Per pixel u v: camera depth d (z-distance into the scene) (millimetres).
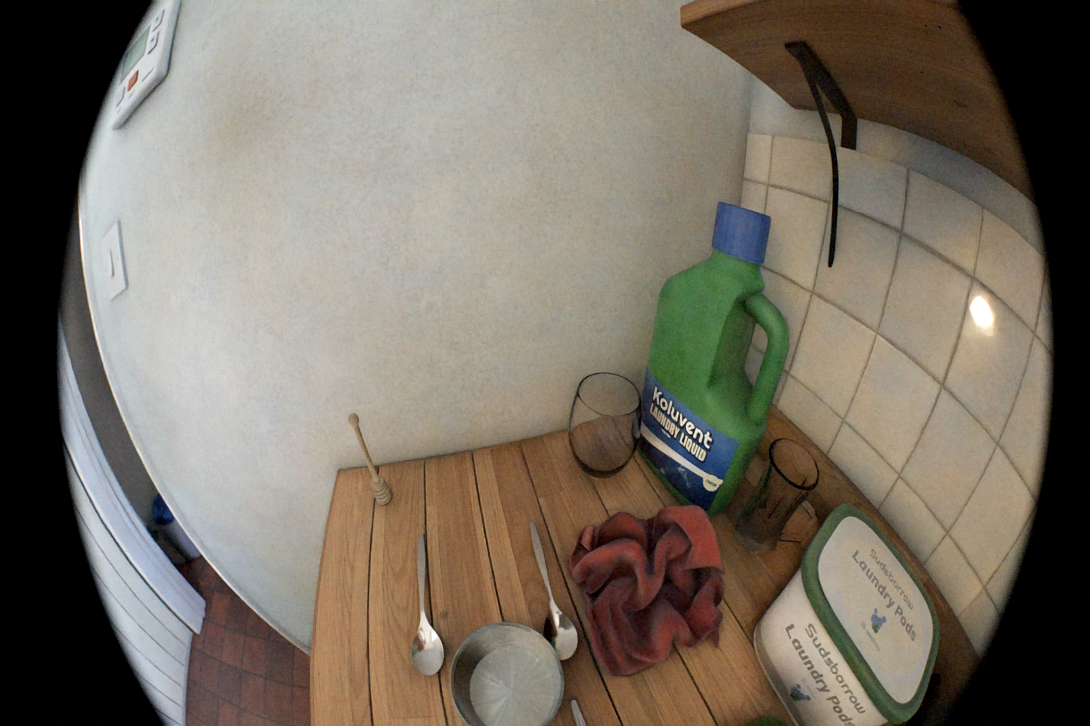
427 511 300
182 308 156
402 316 288
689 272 285
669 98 283
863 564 121
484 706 152
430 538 274
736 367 290
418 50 188
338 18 139
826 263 258
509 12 197
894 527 158
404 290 278
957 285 89
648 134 295
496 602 230
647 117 286
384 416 323
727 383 281
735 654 174
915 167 114
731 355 270
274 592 369
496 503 320
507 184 273
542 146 268
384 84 190
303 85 154
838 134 201
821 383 282
